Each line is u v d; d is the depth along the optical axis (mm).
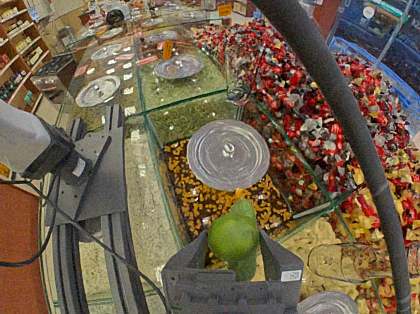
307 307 179
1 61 1108
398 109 241
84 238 247
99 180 267
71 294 159
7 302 323
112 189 258
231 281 93
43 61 2319
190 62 591
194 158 343
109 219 239
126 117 421
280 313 75
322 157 312
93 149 293
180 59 605
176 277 104
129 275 190
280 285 86
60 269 181
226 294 87
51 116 1775
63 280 169
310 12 2230
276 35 460
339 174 279
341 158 263
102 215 235
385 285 157
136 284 199
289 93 364
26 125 117
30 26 1624
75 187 248
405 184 195
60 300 147
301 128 328
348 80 255
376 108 226
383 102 224
